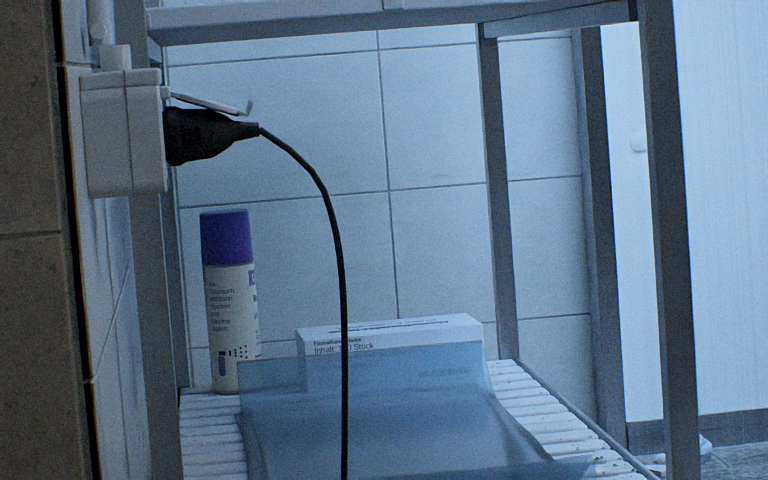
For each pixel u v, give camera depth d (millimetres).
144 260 1549
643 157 2790
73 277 1238
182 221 2797
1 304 1232
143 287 1551
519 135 2834
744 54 2792
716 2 2782
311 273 2821
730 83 2793
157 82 1350
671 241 1590
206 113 1381
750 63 2794
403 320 2479
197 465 2005
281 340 2827
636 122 2784
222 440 2112
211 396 2402
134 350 1941
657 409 2822
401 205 2826
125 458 1556
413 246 2832
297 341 2459
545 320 2861
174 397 1560
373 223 2824
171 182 2467
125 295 1839
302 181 2809
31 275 1233
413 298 2839
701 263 2811
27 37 1220
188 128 1373
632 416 2820
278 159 2803
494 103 2499
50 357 1238
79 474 1247
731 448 2806
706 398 2828
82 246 1239
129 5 1531
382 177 2820
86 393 1245
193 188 2795
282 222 2811
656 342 2814
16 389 1238
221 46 2781
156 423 1561
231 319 2391
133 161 1352
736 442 2826
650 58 1576
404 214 2827
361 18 1717
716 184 2803
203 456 2027
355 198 2819
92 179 1350
